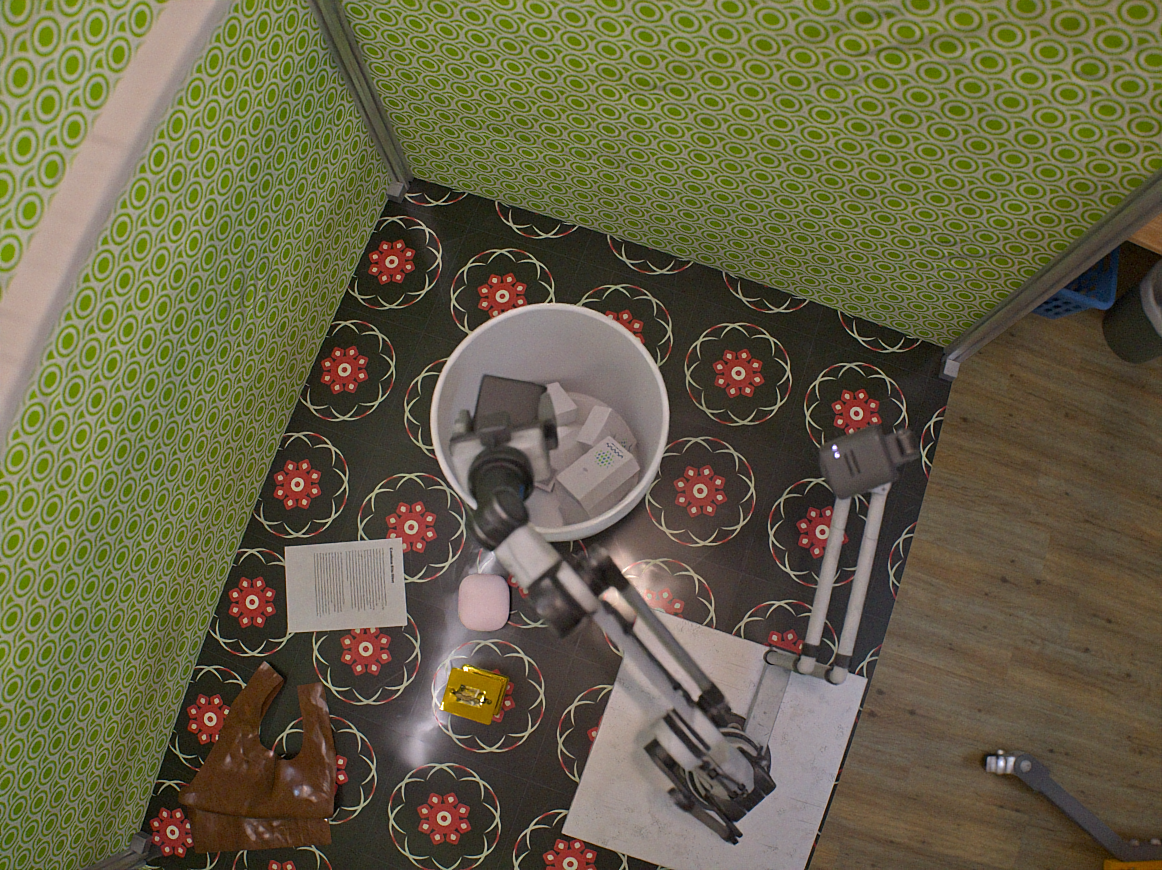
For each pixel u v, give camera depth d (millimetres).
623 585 762
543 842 1279
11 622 833
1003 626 2036
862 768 1965
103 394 897
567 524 1383
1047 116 807
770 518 1390
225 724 1307
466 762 1307
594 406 1318
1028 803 1936
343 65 1152
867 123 943
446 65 1123
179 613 1235
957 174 969
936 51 785
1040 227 1001
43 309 413
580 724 1320
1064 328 2210
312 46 1069
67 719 990
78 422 866
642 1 872
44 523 853
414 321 1467
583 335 1160
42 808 969
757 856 1255
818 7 789
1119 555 2072
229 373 1174
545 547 785
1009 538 2085
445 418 1099
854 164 1033
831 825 1936
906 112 896
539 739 1315
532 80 1096
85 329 829
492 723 1321
